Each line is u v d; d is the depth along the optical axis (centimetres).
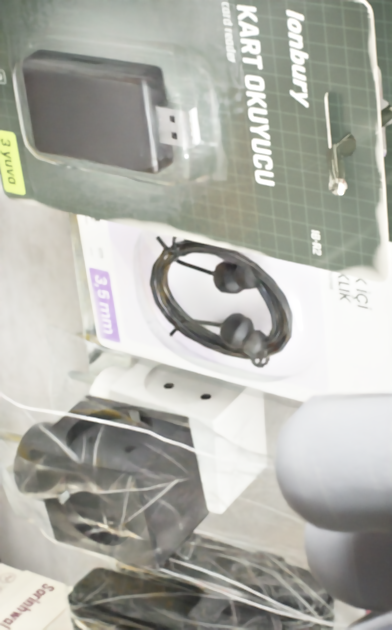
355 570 14.8
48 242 77.0
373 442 12.7
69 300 78.1
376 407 12.8
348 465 12.8
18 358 82.1
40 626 78.6
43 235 77.0
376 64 46.1
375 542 14.6
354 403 13.0
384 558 14.6
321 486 12.9
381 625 6.9
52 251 77.2
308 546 15.2
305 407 13.4
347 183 49.1
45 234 76.9
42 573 89.5
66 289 77.8
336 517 13.1
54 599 80.6
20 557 89.9
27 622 79.0
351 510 12.9
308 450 13.0
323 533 15.0
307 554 15.2
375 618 16.2
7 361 82.7
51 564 88.6
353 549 14.7
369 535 14.7
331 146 44.4
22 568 90.3
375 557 14.6
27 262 78.5
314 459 13.0
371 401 13.0
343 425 12.9
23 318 80.5
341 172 42.8
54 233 76.5
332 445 12.9
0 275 80.0
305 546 15.3
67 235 76.1
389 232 49.1
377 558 14.6
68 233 76.0
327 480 12.9
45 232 76.8
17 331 81.2
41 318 79.8
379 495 12.7
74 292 77.6
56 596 80.8
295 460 13.1
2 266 79.6
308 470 13.0
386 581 14.6
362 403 13.0
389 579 14.6
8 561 90.8
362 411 12.9
